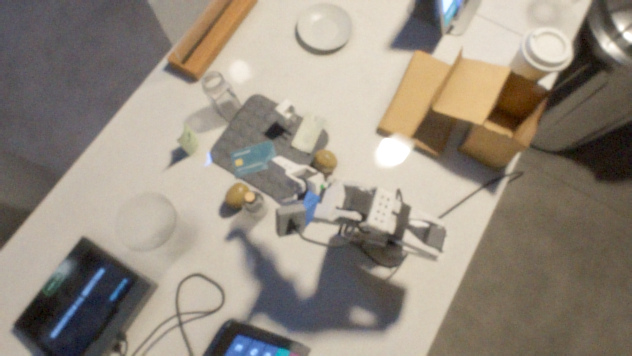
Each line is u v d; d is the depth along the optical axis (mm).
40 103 1789
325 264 688
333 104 785
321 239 701
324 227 708
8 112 1772
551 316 1536
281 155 746
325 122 773
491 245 1618
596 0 1178
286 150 749
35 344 618
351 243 633
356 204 478
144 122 767
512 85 709
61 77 1832
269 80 800
